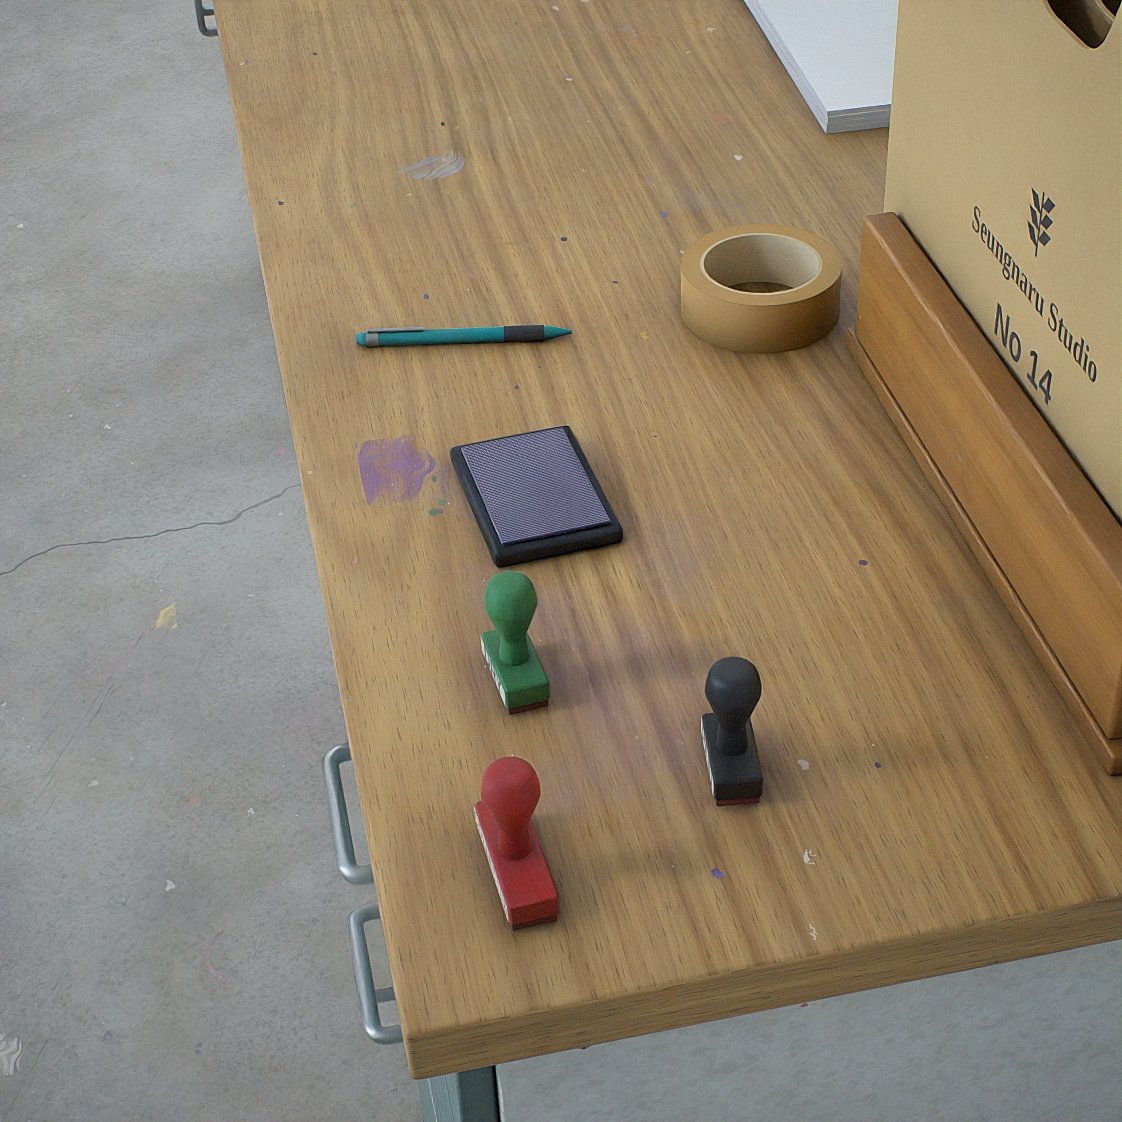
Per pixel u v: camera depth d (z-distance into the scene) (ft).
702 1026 2.942
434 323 4.232
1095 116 2.952
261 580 8.152
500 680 3.250
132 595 8.107
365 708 3.288
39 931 6.706
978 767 3.126
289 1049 6.280
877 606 3.443
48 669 7.765
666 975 2.823
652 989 2.812
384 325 4.233
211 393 9.264
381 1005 6.403
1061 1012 3.118
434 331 4.148
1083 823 3.023
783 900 2.925
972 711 3.227
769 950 2.852
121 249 10.373
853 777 3.119
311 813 7.094
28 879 6.895
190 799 7.172
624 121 4.950
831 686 3.287
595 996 2.800
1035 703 3.236
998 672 3.298
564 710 3.265
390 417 3.958
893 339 3.804
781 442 3.839
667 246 4.452
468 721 3.253
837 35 5.164
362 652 3.399
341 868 3.444
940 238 3.680
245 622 7.944
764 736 3.199
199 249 10.342
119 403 9.228
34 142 11.395
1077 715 3.181
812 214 4.542
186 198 10.790
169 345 9.611
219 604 8.040
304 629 7.896
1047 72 3.094
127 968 6.565
